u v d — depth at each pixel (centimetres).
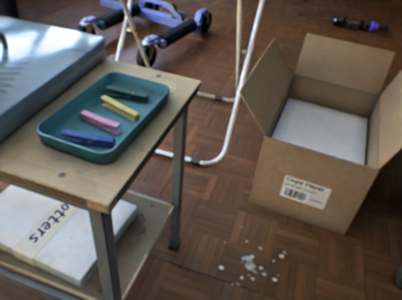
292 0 289.5
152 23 226.6
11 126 50.3
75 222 77.6
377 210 116.9
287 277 95.2
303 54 126.2
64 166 46.9
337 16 267.4
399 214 116.3
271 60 116.2
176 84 65.9
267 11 263.5
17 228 75.2
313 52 125.2
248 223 108.2
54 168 46.5
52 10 229.9
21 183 45.8
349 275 97.3
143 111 57.5
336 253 102.5
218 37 217.7
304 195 104.4
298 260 99.6
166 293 89.0
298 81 129.3
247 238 103.9
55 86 57.6
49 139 47.4
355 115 128.0
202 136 139.8
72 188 44.1
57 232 75.3
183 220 107.1
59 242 73.4
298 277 95.5
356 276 97.2
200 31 220.4
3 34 60.3
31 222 76.7
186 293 89.4
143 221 83.0
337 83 124.6
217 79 176.5
